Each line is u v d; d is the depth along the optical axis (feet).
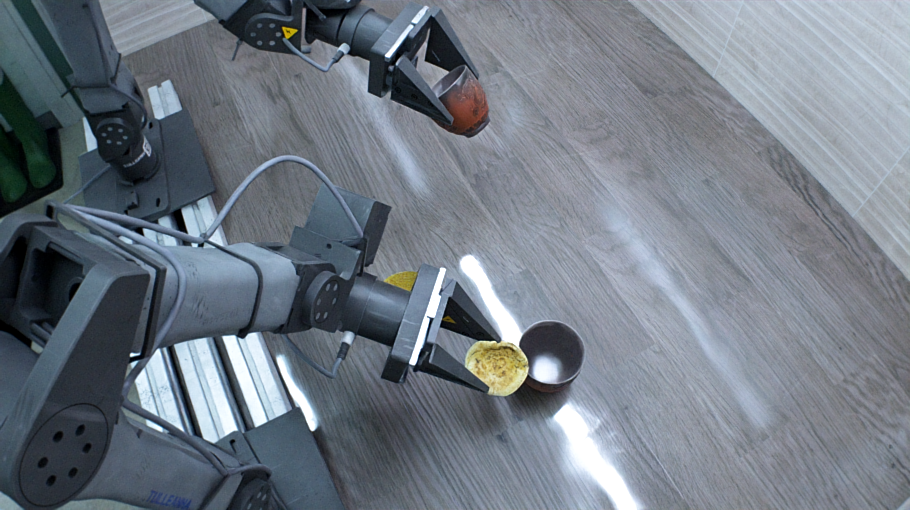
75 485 0.817
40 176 5.968
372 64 2.132
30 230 0.859
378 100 3.072
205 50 3.319
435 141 2.921
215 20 3.471
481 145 2.907
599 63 3.228
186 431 2.066
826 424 2.174
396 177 2.804
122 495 1.030
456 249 2.598
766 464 2.102
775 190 2.777
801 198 2.753
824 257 2.578
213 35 3.392
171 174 2.632
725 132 2.970
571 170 2.828
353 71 3.192
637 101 3.075
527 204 2.723
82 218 0.922
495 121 2.991
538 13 3.459
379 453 2.141
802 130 2.772
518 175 2.811
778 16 2.591
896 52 2.114
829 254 2.587
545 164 2.846
